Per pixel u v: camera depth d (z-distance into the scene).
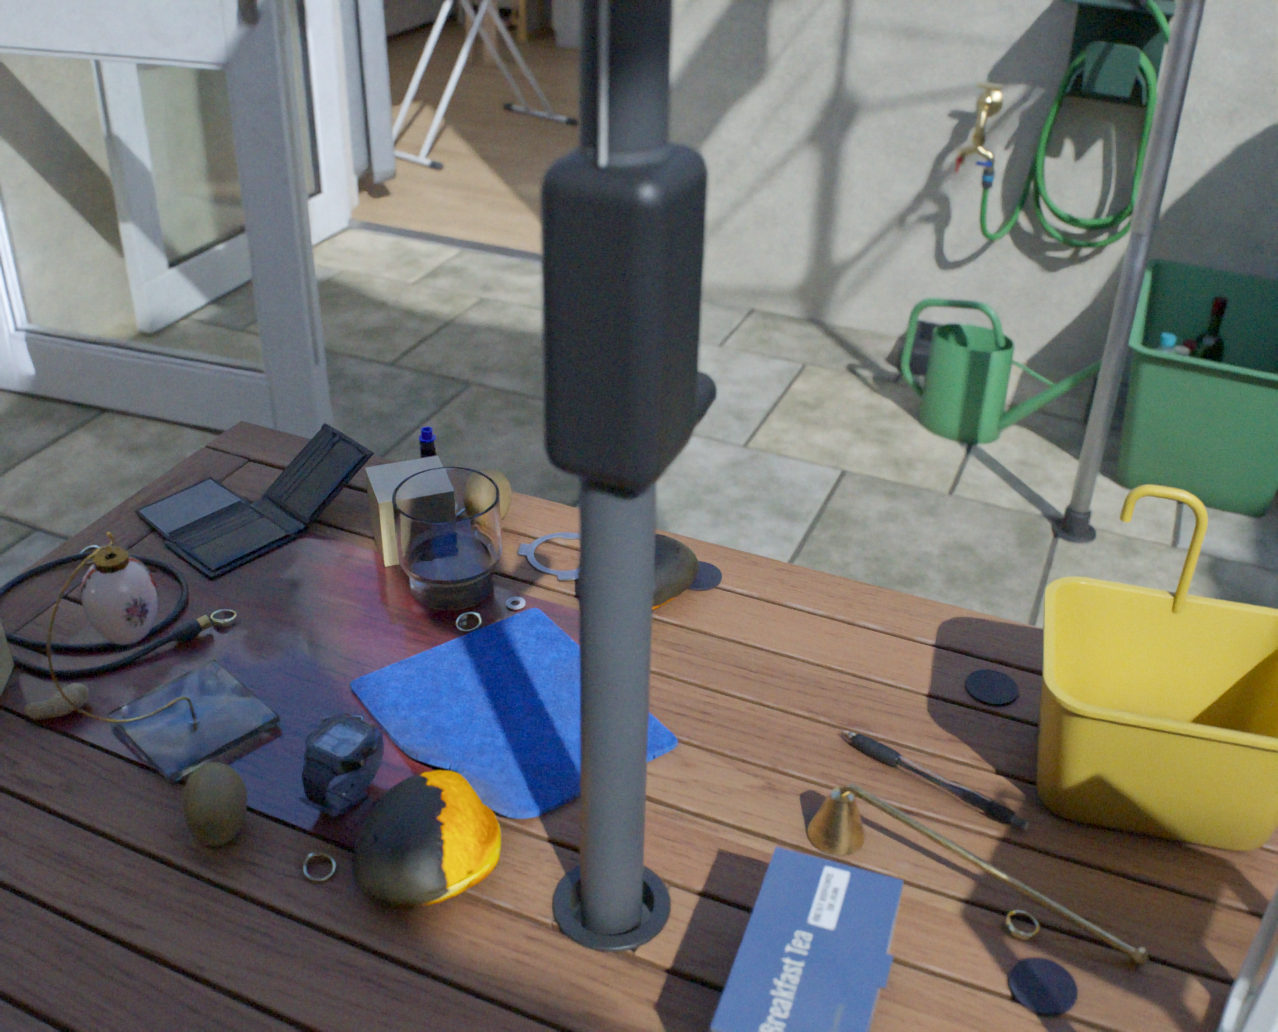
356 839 0.813
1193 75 2.697
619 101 0.503
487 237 3.810
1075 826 0.837
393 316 3.305
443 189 4.182
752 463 2.705
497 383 2.992
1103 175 2.877
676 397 0.576
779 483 2.638
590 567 0.627
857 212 3.161
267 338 2.580
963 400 2.756
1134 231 2.173
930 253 3.135
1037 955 0.747
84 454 2.668
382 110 3.892
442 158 4.471
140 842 0.804
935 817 0.845
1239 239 2.820
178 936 0.742
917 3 2.862
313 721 0.906
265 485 1.179
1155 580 2.371
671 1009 0.711
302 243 2.464
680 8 3.092
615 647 0.647
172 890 0.771
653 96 0.506
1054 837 0.829
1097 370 2.625
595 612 0.639
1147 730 0.770
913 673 0.971
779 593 1.054
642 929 0.757
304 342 2.556
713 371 3.075
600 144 0.510
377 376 3.009
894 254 3.174
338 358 3.087
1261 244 2.805
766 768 0.885
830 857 0.815
